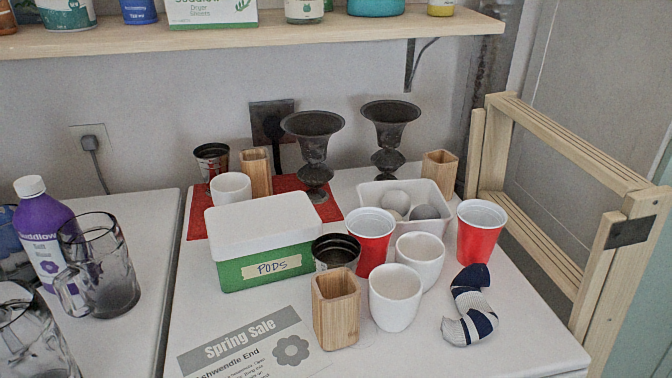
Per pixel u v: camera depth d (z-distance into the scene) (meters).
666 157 0.886
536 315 0.787
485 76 1.131
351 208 1.072
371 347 0.729
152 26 0.880
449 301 0.816
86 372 0.688
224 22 0.856
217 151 1.114
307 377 0.680
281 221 0.826
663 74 0.861
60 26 0.824
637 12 0.901
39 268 0.789
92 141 1.089
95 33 0.828
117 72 1.051
